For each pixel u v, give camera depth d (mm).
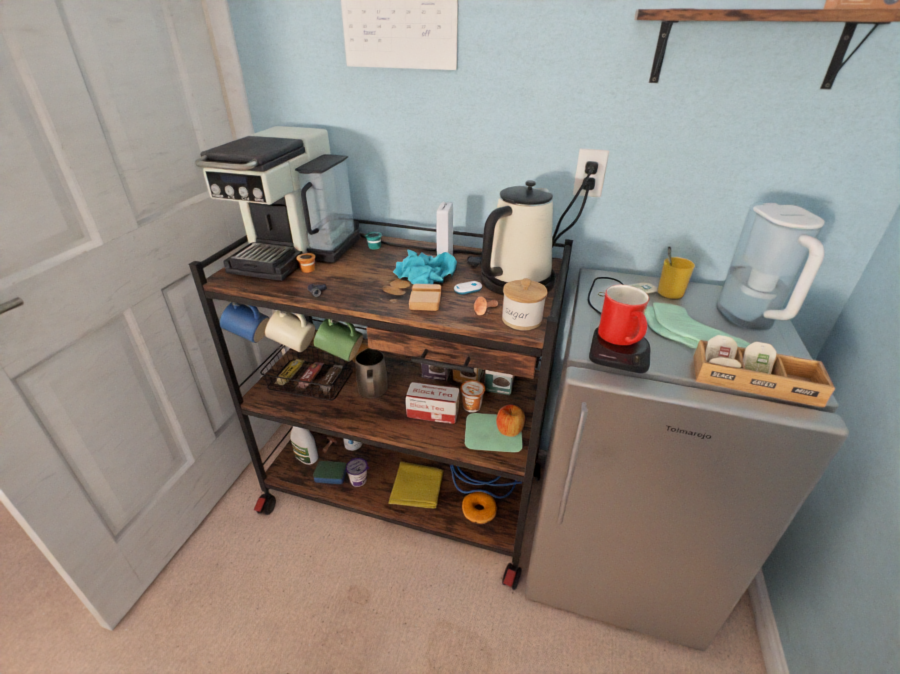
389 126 1269
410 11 1106
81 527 1143
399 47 1152
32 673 1210
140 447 1276
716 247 1189
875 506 950
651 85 1050
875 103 956
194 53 1233
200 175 1327
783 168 1060
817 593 1088
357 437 1282
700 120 1058
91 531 1171
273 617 1324
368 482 1539
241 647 1261
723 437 858
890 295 1012
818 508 1139
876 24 816
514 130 1182
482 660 1238
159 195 1206
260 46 1257
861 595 947
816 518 1140
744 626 1310
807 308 1202
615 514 1045
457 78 1158
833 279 1149
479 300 1032
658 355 950
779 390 836
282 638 1280
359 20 1148
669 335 995
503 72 1122
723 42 975
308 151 1183
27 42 877
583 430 895
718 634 1292
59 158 970
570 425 948
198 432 1476
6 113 866
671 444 900
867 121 975
